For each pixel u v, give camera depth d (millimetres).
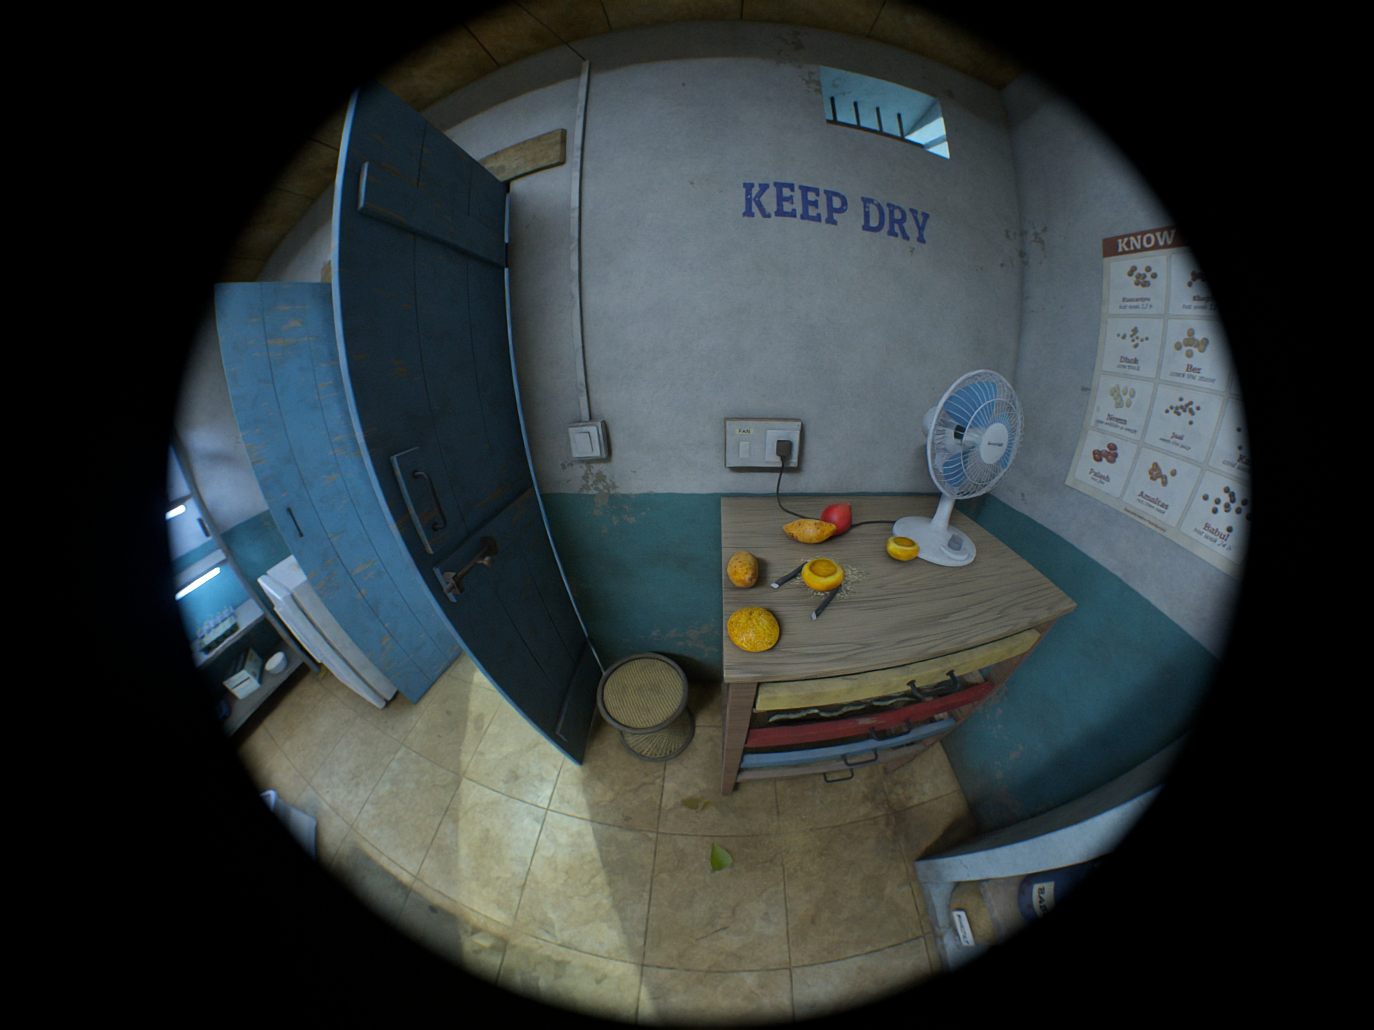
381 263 222
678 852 552
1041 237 354
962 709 504
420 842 339
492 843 451
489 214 426
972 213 422
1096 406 355
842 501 777
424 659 983
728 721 411
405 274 276
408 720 774
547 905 312
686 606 1020
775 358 666
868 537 598
